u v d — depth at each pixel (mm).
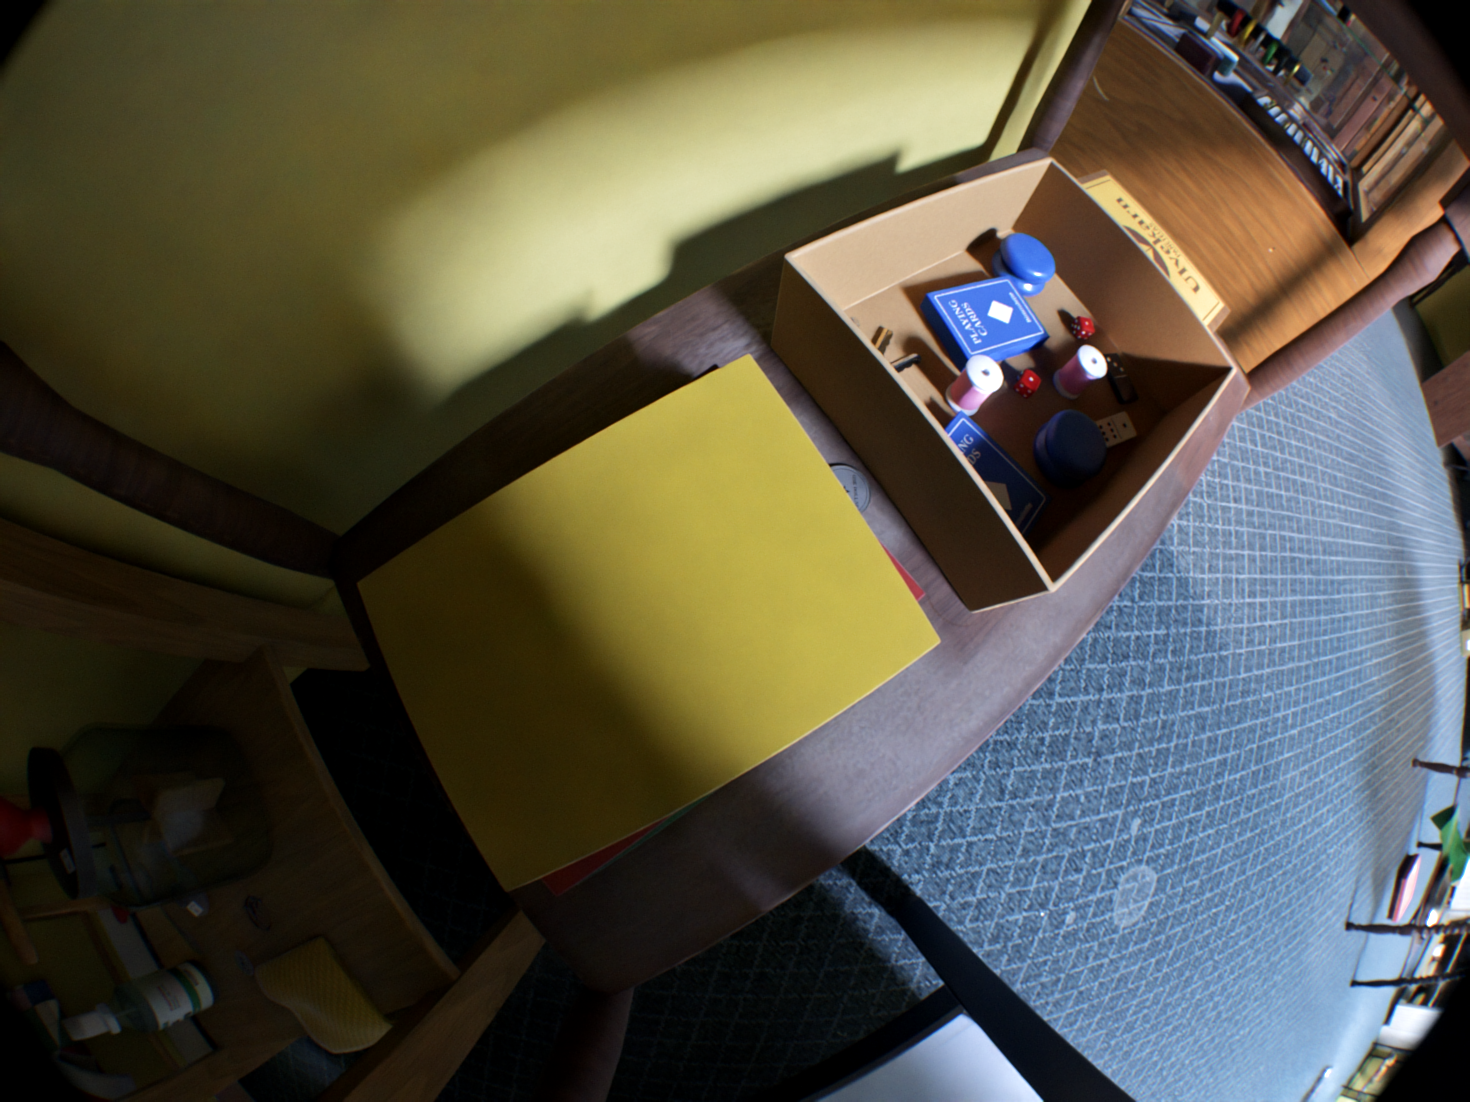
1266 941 427
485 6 161
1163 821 522
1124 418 371
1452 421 647
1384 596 604
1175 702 566
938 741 320
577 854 193
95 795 283
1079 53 334
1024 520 334
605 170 315
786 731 208
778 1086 299
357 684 560
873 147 451
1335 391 743
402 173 220
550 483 233
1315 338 292
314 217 202
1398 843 407
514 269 344
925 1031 286
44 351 97
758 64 293
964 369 347
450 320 343
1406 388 817
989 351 368
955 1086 259
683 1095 428
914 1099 257
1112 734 558
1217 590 608
